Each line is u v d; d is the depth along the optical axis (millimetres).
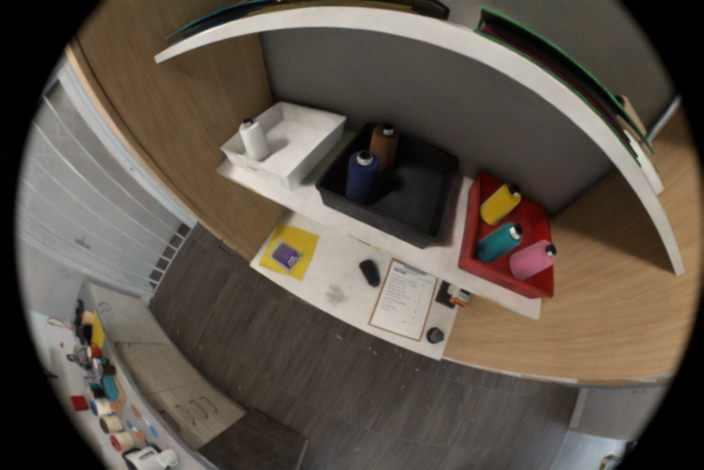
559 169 301
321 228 891
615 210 174
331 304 745
